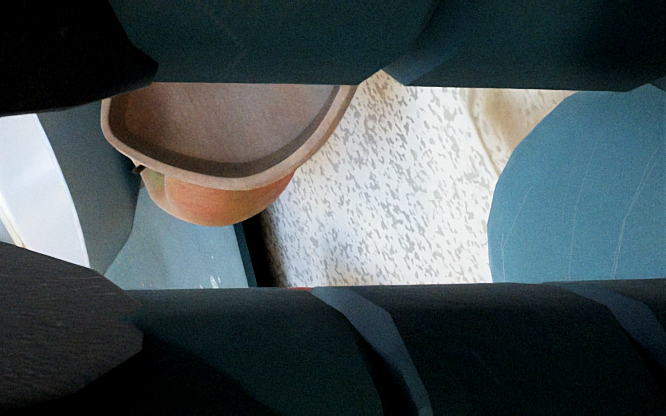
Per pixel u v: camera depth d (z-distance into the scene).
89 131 0.730
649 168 0.121
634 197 0.121
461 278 0.533
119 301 0.058
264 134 0.513
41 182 0.840
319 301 0.060
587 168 0.126
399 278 0.579
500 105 0.461
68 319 0.055
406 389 0.055
